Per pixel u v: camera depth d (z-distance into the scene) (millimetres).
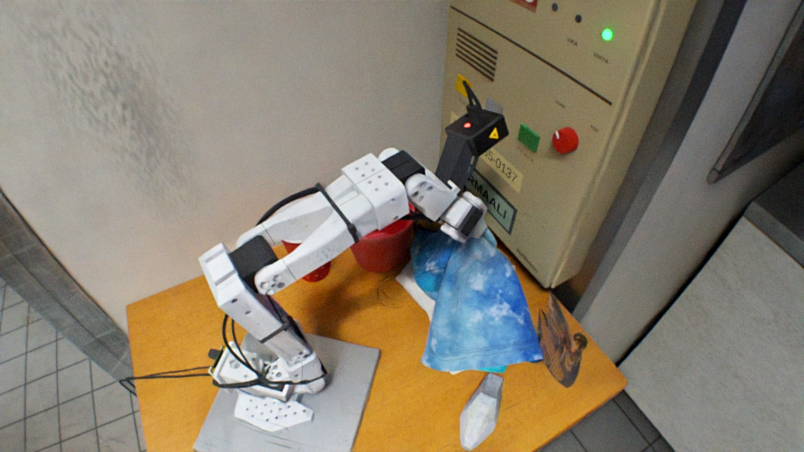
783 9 335
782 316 721
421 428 480
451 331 512
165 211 529
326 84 527
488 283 537
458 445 466
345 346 533
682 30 309
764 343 775
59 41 338
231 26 421
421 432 477
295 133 554
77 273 514
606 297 662
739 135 466
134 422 1282
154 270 582
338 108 561
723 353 884
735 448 912
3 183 388
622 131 369
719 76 354
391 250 578
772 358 764
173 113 451
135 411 1308
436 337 515
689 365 993
